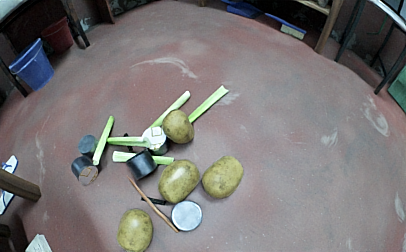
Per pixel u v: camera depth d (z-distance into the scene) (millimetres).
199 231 295
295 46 689
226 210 318
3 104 599
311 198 313
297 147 390
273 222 294
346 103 476
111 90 530
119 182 354
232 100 482
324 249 234
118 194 337
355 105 471
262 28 791
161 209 321
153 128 378
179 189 293
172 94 502
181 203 285
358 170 331
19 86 515
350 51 759
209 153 392
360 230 231
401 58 271
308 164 361
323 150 379
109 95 516
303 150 384
